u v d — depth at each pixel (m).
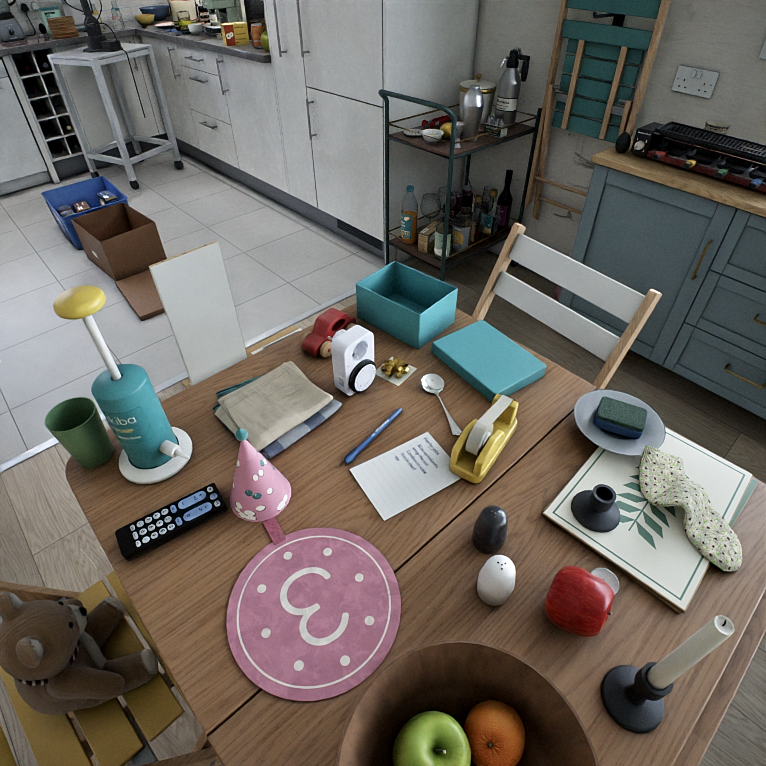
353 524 0.702
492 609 0.613
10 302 2.459
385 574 0.645
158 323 2.314
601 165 1.693
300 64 2.388
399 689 0.497
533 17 2.023
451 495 0.737
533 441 0.813
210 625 0.598
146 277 2.569
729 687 0.562
